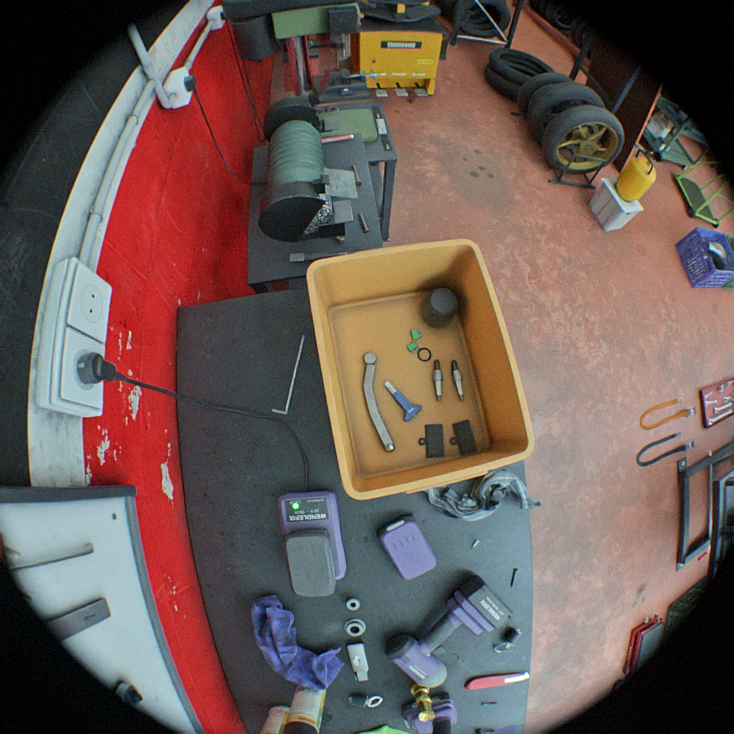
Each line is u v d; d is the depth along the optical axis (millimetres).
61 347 318
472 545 641
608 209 1677
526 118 1929
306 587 524
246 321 750
